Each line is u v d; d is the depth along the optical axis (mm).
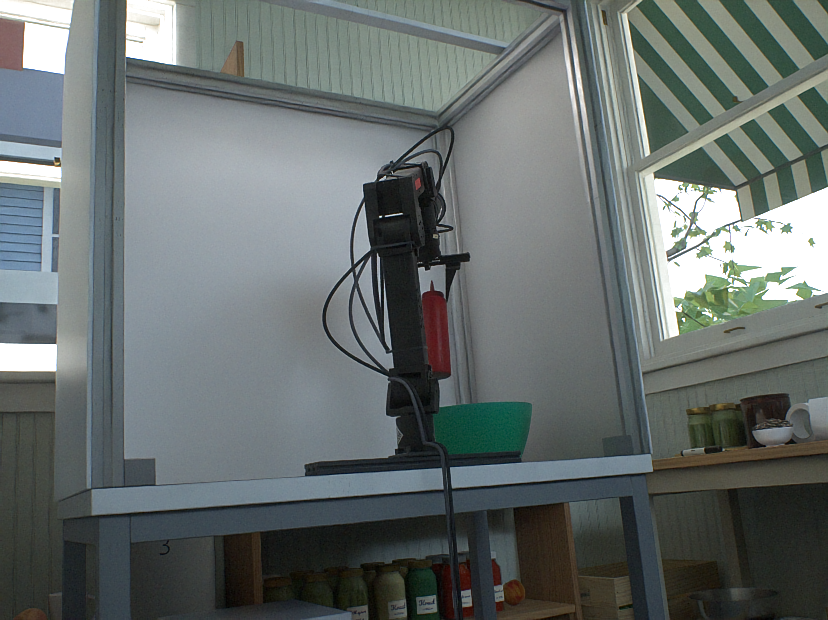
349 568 2173
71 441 1180
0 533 1940
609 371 1474
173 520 1025
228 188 1811
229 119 1853
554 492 1318
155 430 1608
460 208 2050
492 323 1899
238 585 2023
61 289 1485
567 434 1636
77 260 1195
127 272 1658
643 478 1416
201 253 1744
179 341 1675
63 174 1564
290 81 2646
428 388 1259
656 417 2808
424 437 1207
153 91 1780
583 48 1610
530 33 1744
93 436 995
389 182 1303
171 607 1768
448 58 2999
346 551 2349
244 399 1711
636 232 2996
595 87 1588
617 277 1499
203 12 2553
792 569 2302
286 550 2266
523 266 1795
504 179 1876
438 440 1490
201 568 1839
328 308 1858
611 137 3071
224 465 1657
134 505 998
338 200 1940
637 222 2993
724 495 2426
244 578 1978
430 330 1557
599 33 3186
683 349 2769
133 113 1746
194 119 1811
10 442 1999
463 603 2229
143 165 1729
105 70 1116
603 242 1501
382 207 1318
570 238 1651
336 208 1932
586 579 2392
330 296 1270
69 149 1444
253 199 1834
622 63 3166
